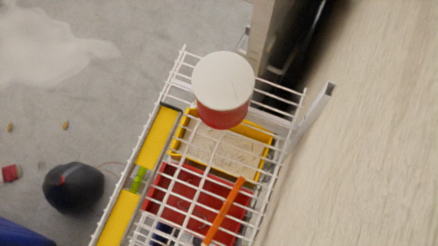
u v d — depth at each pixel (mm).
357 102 406
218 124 768
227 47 2301
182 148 1135
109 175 2088
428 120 212
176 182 1114
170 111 796
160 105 793
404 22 340
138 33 2340
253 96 1347
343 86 532
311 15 2033
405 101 260
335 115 507
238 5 2385
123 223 731
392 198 220
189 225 1078
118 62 2285
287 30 1289
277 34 1058
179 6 2390
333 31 1022
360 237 247
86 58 2296
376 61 391
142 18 2370
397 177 224
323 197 394
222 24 2348
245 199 1096
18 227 1851
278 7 892
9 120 2190
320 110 659
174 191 1107
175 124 780
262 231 873
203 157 1124
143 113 2188
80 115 2192
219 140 792
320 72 945
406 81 274
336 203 336
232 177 1049
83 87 2242
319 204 400
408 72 277
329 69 778
